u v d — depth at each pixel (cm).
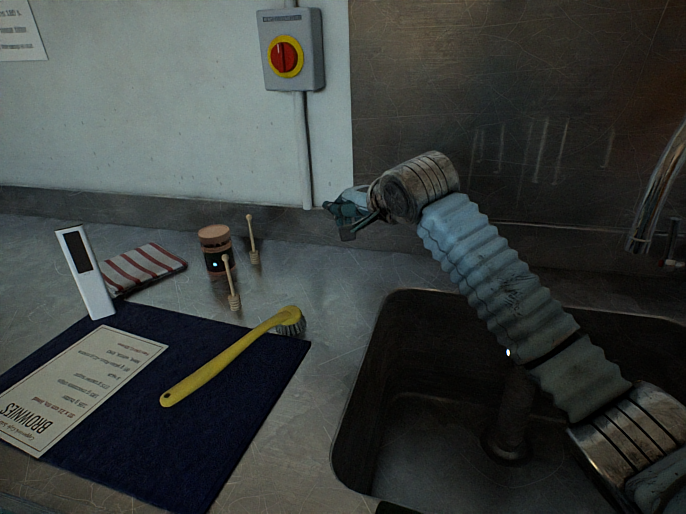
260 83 83.2
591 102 68.8
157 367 62.8
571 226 78.5
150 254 93.5
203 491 45.7
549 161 74.9
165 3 80.8
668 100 65.8
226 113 88.4
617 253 78.1
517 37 67.3
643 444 32.5
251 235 86.7
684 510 25.1
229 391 58.0
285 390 58.3
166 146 96.6
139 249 95.3
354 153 84.4
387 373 85.3
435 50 71.5
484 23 67.6
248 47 80.4
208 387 58.8
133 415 55.1
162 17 82.2
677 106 65.8
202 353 65.0
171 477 47.2
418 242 88.5
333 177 88.6
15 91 101.1
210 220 101.4
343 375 60.3
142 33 85.0
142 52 87.0
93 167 105.8
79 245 67.5
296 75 74.5
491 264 41.8
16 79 99.3
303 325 70.6
